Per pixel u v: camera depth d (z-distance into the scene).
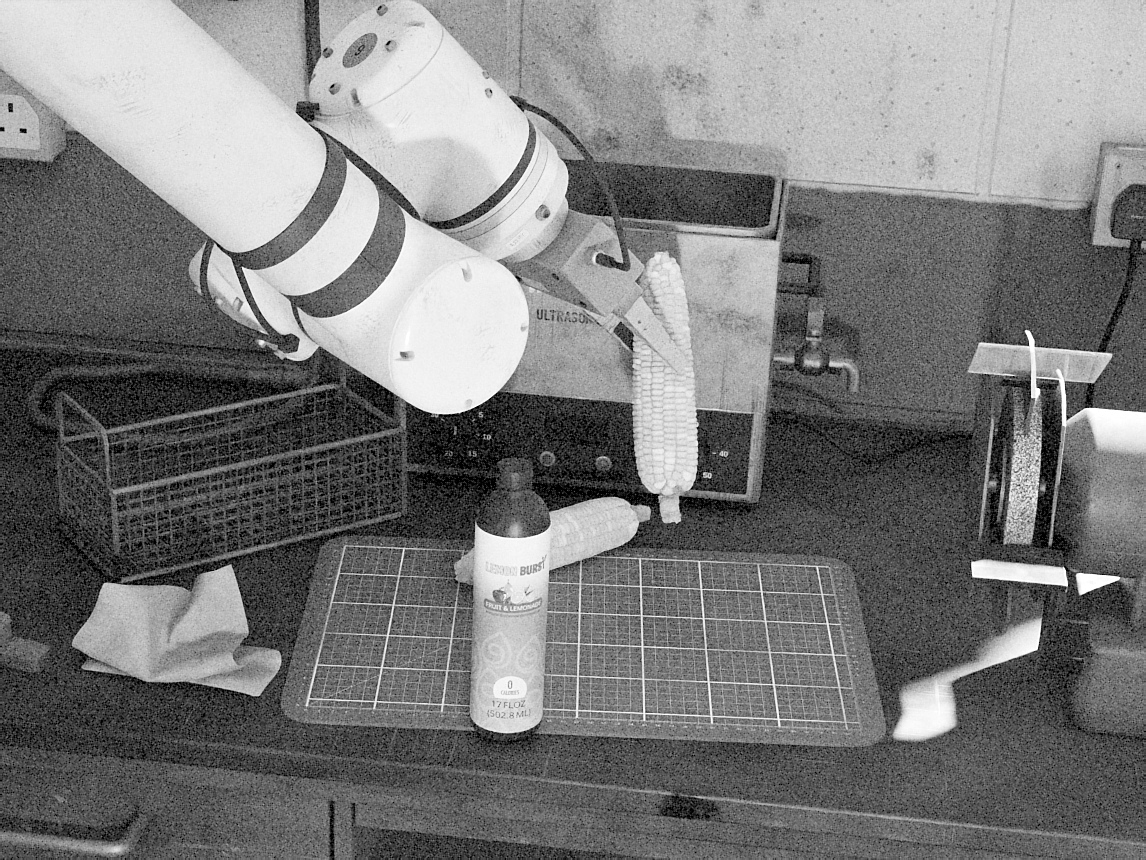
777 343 2.170
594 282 1.523
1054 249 2.095
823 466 2.065
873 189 2.098
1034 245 2.096
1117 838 1.525
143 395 2.152
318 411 2.134
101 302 2.247
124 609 1.684
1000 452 1.649
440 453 1.973
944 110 2.056
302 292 1.289
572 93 2.096
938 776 1.587
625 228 1.869
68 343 2.274
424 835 2.457
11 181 2.206
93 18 1.129
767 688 1.684
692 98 2.082
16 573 1.809
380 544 1.876
